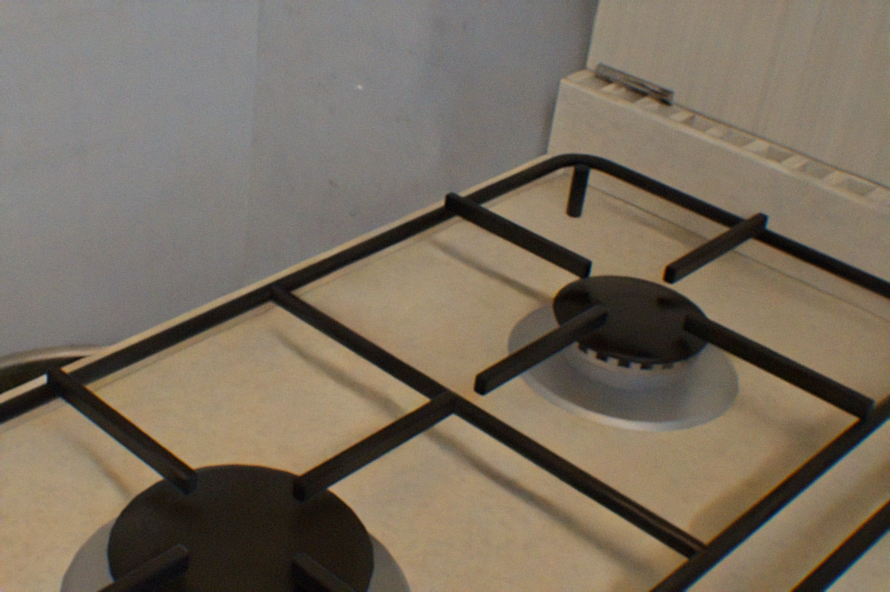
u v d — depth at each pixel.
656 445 0.618
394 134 1.096
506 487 0.587
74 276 1.139
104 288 1.169
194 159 1.184
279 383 0.641
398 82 1.076
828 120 0.735
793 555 0.561
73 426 0.604
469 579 0.538
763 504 0.534
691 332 0.635
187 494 0.518
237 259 1.277
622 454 0.611
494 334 0.687
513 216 0.793
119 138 1.113
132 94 1.104
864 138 0.724
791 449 0.622
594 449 0.613
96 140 1.097
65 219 1.107
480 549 0.553
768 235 0.724
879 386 0.669
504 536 0.560
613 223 0.794
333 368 0.654
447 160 1.064
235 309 0.633
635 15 0.801
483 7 0.994
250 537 0.506
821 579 0.501
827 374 0.675
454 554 0.549
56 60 1.037
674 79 0.795
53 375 0.564
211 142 1.190
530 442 0.559
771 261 0.757
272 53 1.171
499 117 1.014
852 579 0.551
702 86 0.783
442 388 0.587
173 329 0.613
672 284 0.673
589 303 0.660
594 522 0.571
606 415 0.630
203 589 0.483
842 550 0.515
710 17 0.767
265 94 1.193
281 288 0.648
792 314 0.721
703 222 0.781
